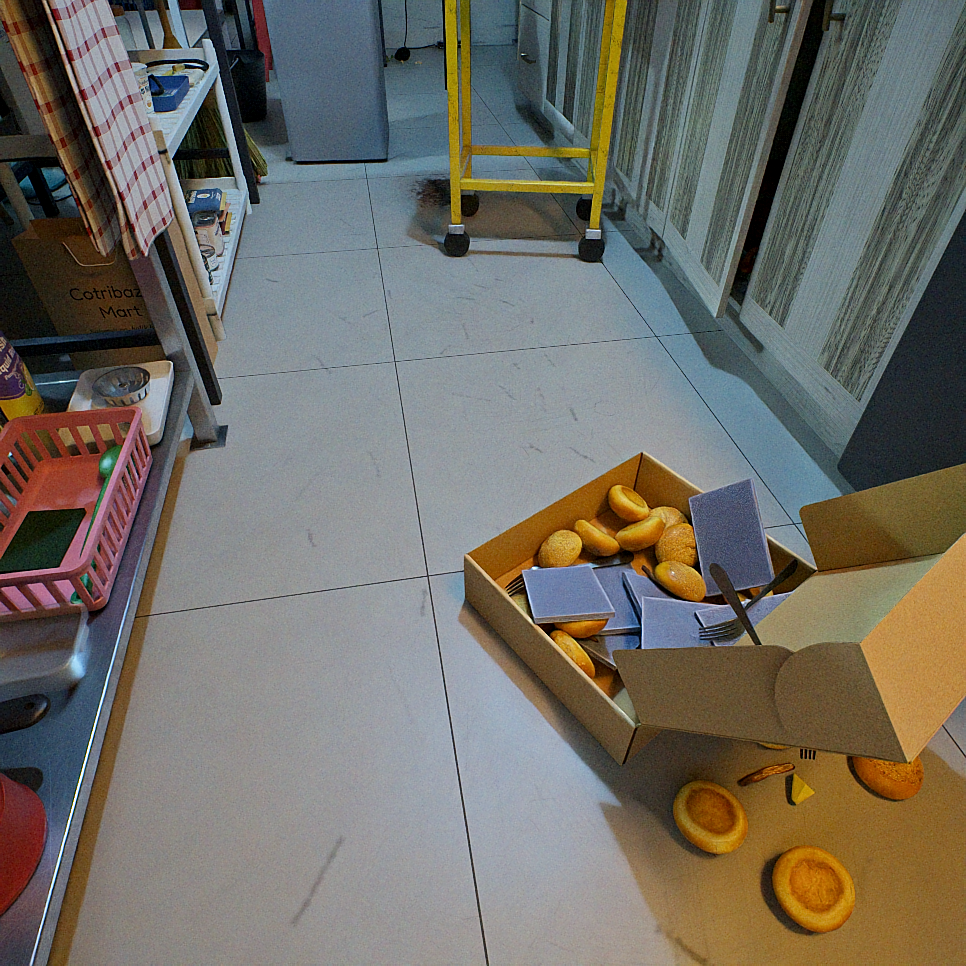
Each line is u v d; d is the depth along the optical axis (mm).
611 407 1281
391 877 675
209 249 1561
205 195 1697
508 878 675
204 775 752
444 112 2915
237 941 634
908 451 882
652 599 831
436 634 893
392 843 699
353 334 1484
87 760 605
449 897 662
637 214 1895
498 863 685
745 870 681
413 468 1146
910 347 857
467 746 778
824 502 798
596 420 1250
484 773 754
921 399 850
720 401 1297
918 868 683
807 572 868
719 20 1246
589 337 1478
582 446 1192
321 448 1185
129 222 728
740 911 654
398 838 703
